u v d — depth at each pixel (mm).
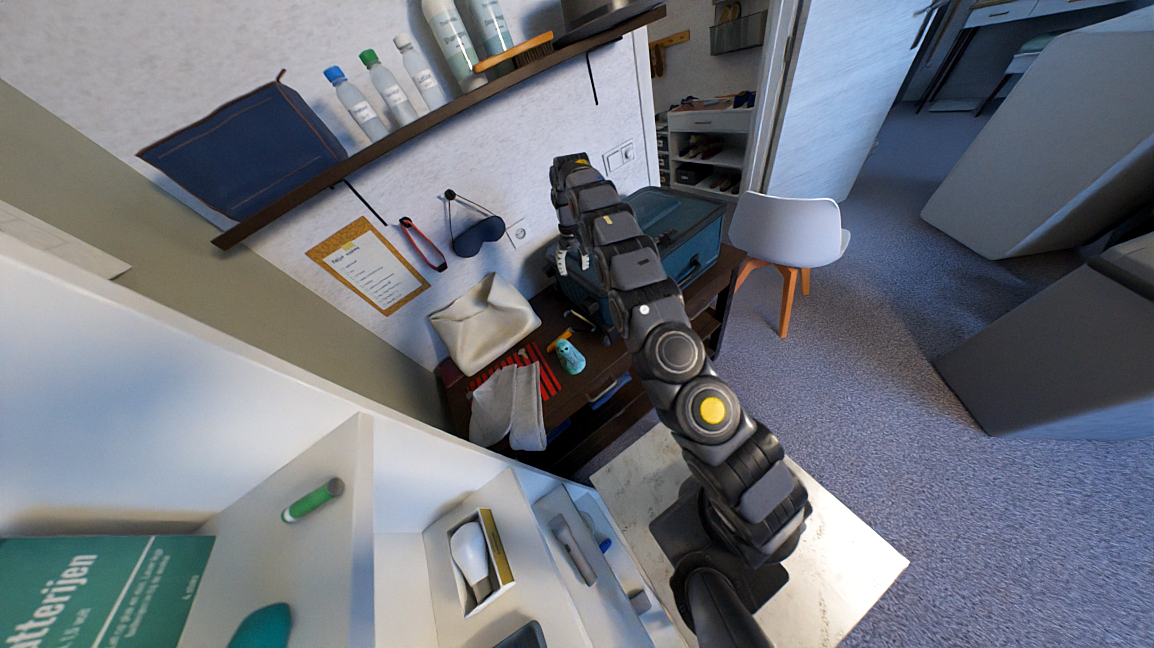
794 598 356
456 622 346
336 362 564
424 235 694
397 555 377
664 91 2377
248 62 400
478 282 899
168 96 374
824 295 1377
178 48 356
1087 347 581
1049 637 549
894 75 1198
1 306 103
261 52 402
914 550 723
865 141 1447
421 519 422
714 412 196
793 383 1161
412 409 717
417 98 551
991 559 656
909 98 2337
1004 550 657
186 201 443
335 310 682
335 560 156
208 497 206
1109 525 612
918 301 1179
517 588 352
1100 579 570
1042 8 1443
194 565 178
